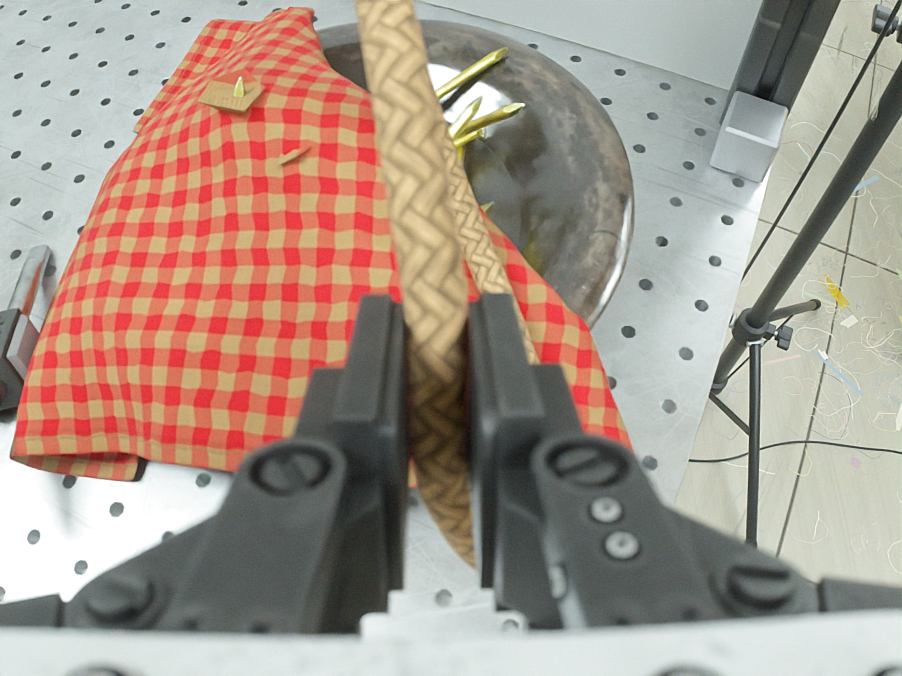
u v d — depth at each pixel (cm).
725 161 32.6
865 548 96.2
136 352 23.7
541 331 23.0
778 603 6.3
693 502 100.6
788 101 31.5
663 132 34.5
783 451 104.0
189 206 25.5
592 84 36.2
